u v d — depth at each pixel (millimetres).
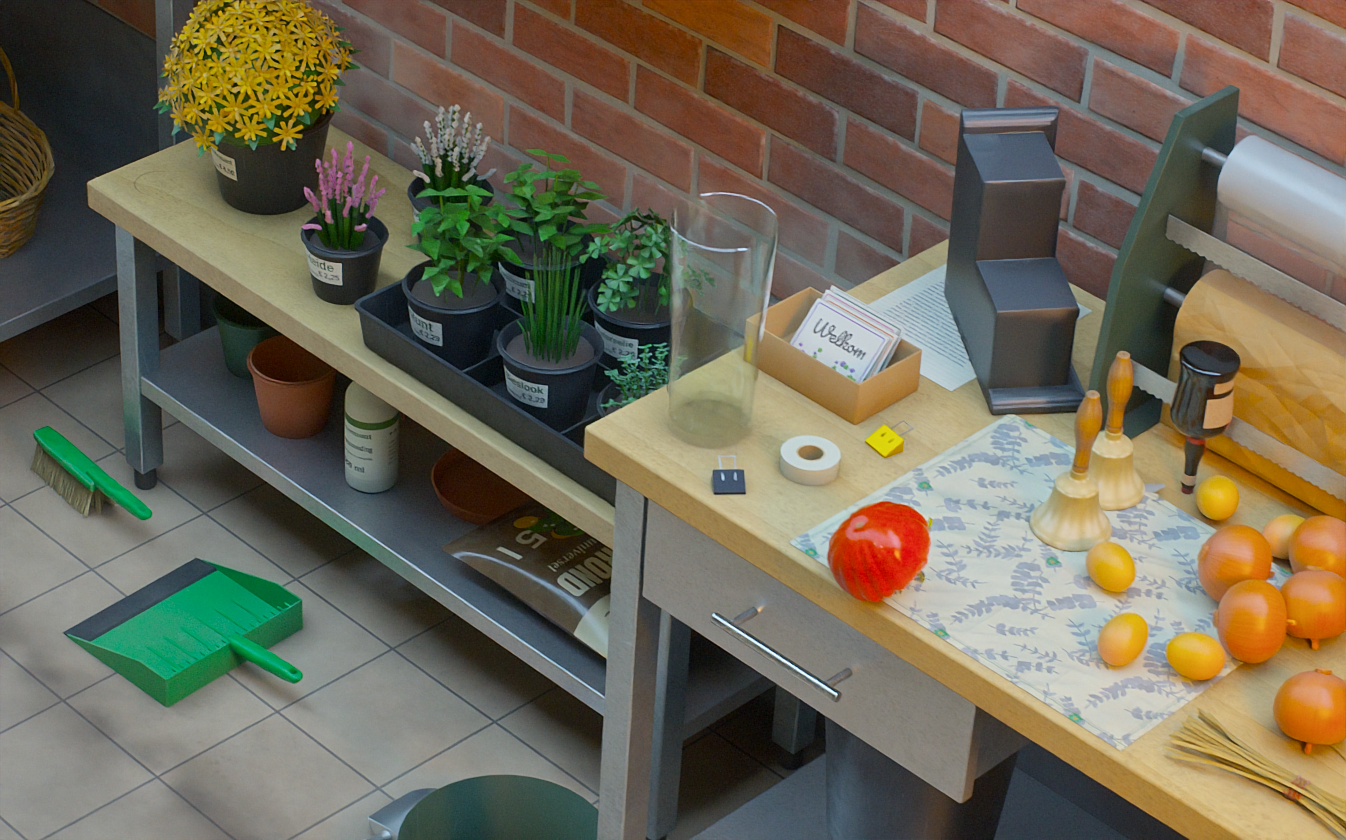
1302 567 3155
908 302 3581
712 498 3268
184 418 4495
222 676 4329
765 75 3894
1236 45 3357
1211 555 3129
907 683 3183
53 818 4078
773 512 3254
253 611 4440
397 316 4117
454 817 4019
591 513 3837
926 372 3471
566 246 4131
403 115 4439
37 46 5059
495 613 4149
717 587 3343
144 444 4604
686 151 4048
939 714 3166
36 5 5017
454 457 4398
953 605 3143
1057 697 3036
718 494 3272
